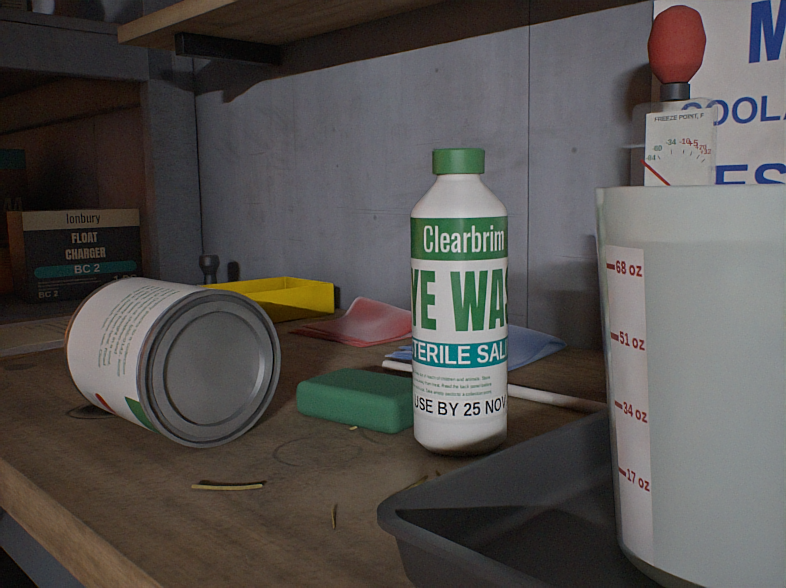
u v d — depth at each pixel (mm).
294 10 928
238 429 530
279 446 514
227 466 478
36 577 606
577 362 742
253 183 1250
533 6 814
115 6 1552
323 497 427
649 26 722
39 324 989
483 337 472
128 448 515
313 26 1020
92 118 1698
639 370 304
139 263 1389
